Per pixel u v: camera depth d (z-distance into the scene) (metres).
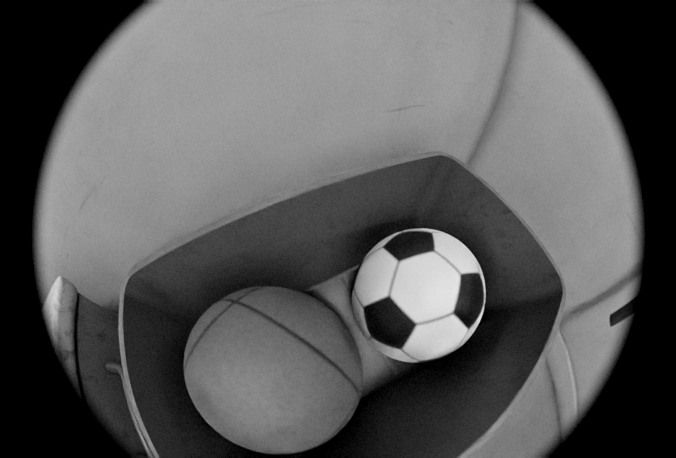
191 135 0.118
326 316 0.182
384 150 0.252
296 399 0.097
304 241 0.247
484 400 0.082
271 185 0.217
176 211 0.167
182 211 0.172
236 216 0.164
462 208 0.259
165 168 0.123
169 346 0.141
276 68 0.110
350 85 0.151
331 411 0.105
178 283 0.176
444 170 0.260
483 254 0.243
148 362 0.091
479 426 0.056
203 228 0.156
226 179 0.178
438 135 0.267
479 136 0.316
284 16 0.067
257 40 0.079
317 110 0.164
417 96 0.187
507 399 0.061
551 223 0.212
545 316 0.106
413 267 0.182
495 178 0.334
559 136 0.125
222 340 0.113
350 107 0.175
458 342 0.157
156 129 0.090
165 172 0.126
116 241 0.124
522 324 0.140
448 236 0.213
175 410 0.078
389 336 0.178
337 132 0.197
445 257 0.178
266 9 0.055
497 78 0.174
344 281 0.377
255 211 0.169
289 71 0.117
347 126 0.195
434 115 0.225
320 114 0.169
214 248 0.173
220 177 0.172
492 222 0.211
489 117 0.269
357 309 0.225
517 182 0.276
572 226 0.155
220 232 0.164
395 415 0.148
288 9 0.062
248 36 0.072
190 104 0.095
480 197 0.218
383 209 0.283
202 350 0.106
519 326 0.143
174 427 0.056
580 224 0.133
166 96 0.074
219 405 0.077
